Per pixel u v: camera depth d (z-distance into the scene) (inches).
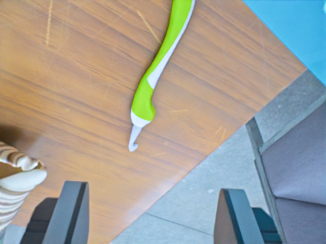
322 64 7.18
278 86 11.31
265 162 37.29
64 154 12.92
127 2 9.27
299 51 6.79
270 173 36.14
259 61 10.66
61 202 4.22
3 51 10.05
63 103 11.37
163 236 72.06
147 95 10.82
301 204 34.17
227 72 10.87
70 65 10.45
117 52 10.24
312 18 6.23
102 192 14.48
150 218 67.62
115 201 14.92
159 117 11.95
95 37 9.89
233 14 9.63
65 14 9.41
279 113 51.43
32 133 12.17
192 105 11.67
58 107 11.47
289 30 6.37
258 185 62.38
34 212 4.30
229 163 58.18
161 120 12.04
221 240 4.55
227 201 4.40
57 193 14.40
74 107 11.50
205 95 11.42
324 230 31.85
